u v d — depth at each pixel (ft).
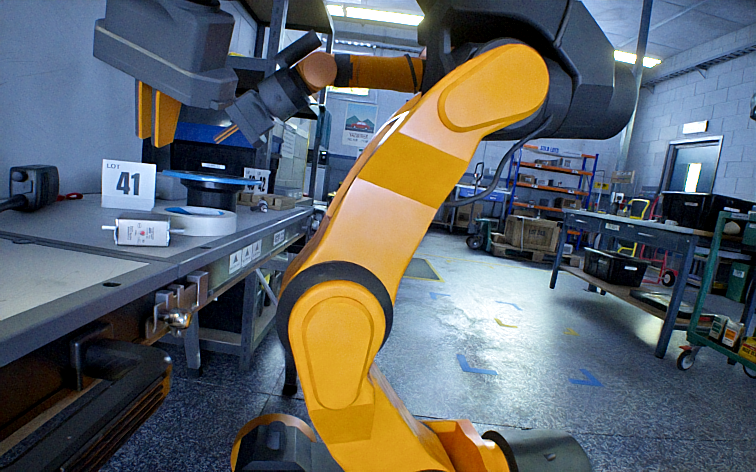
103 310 0.763
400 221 1.451
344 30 22.190
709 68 16.296
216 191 2.065
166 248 1.226
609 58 1.432
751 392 5.260
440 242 17.500
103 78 2.457
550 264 15.494
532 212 22.334
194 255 1.187
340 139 23.275
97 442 0.487
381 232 1.446
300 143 11.916
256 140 2.415
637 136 21.589
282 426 2.346
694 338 5.785
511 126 1.406
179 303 1.047
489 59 1.275
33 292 0.710
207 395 3.785
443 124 1.313
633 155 21.809
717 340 5.558
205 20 0.783
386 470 1.666
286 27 6.772
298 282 1.377
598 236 14.379
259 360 4.669
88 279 0.836
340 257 1.436
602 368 5.728
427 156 1.343
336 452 1.600
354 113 22.937
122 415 0.545
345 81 2.493
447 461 1.834
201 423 3.348
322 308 1.291
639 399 4.822
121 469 2.649
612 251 10.267
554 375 5.313
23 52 1.801
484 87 1.283
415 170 1.374
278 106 2.300
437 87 1.286
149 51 0.826
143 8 0.775
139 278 0.897
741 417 4.479
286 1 3.747
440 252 14.717
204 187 2.016
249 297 4.223
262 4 6.018
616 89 1.493
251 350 4.378
